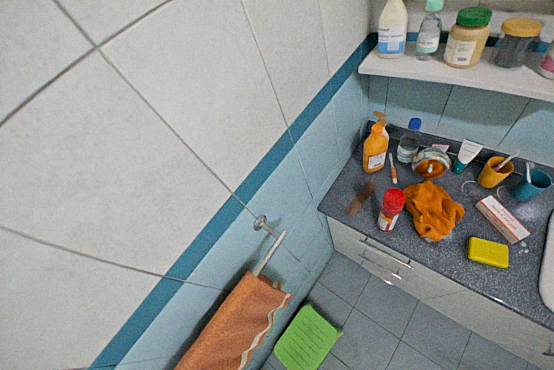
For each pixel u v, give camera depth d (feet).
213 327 1.340
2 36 0.439
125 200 0.865
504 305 1.546
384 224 2.066
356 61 2.033
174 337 1.464
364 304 4.036
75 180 0.699
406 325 3.605
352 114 2.460
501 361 2.802
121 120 0.748
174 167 0.989
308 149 1.944
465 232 1.950
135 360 1.238
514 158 1.984
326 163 2.400
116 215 0.857
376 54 1.911
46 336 0.771
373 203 2.458
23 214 0.608
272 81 1.266
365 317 3.905
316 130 1.925
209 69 0.934
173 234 1.127
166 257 1.146
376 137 2.229
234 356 1.771
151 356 1.343
